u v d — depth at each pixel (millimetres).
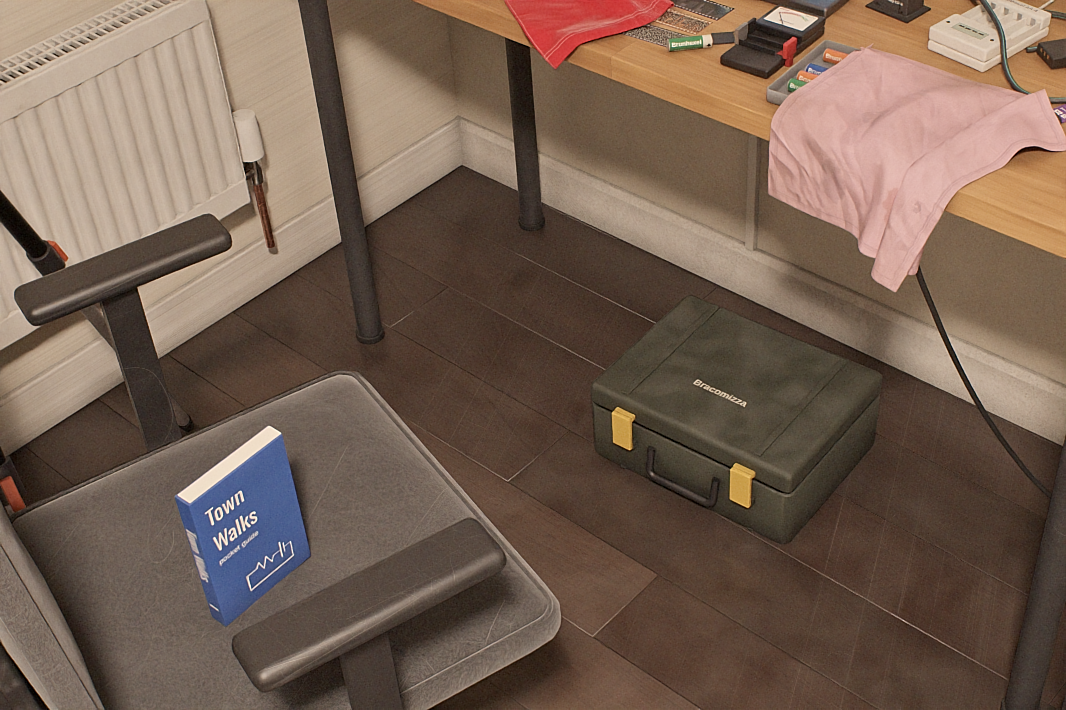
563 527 2165
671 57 1675
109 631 1472
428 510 1570
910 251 1495
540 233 2713
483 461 2278
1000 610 1998
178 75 2195
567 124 2642
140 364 1663
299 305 2600
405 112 2738
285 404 1710
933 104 1551
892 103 1565
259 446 1403
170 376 2479
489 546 1243
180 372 2485
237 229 2546
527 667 1979
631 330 2489
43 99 2039
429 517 1561
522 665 1982
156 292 2468
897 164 1480
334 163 2281
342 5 2516
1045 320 2138
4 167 2039
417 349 2489
